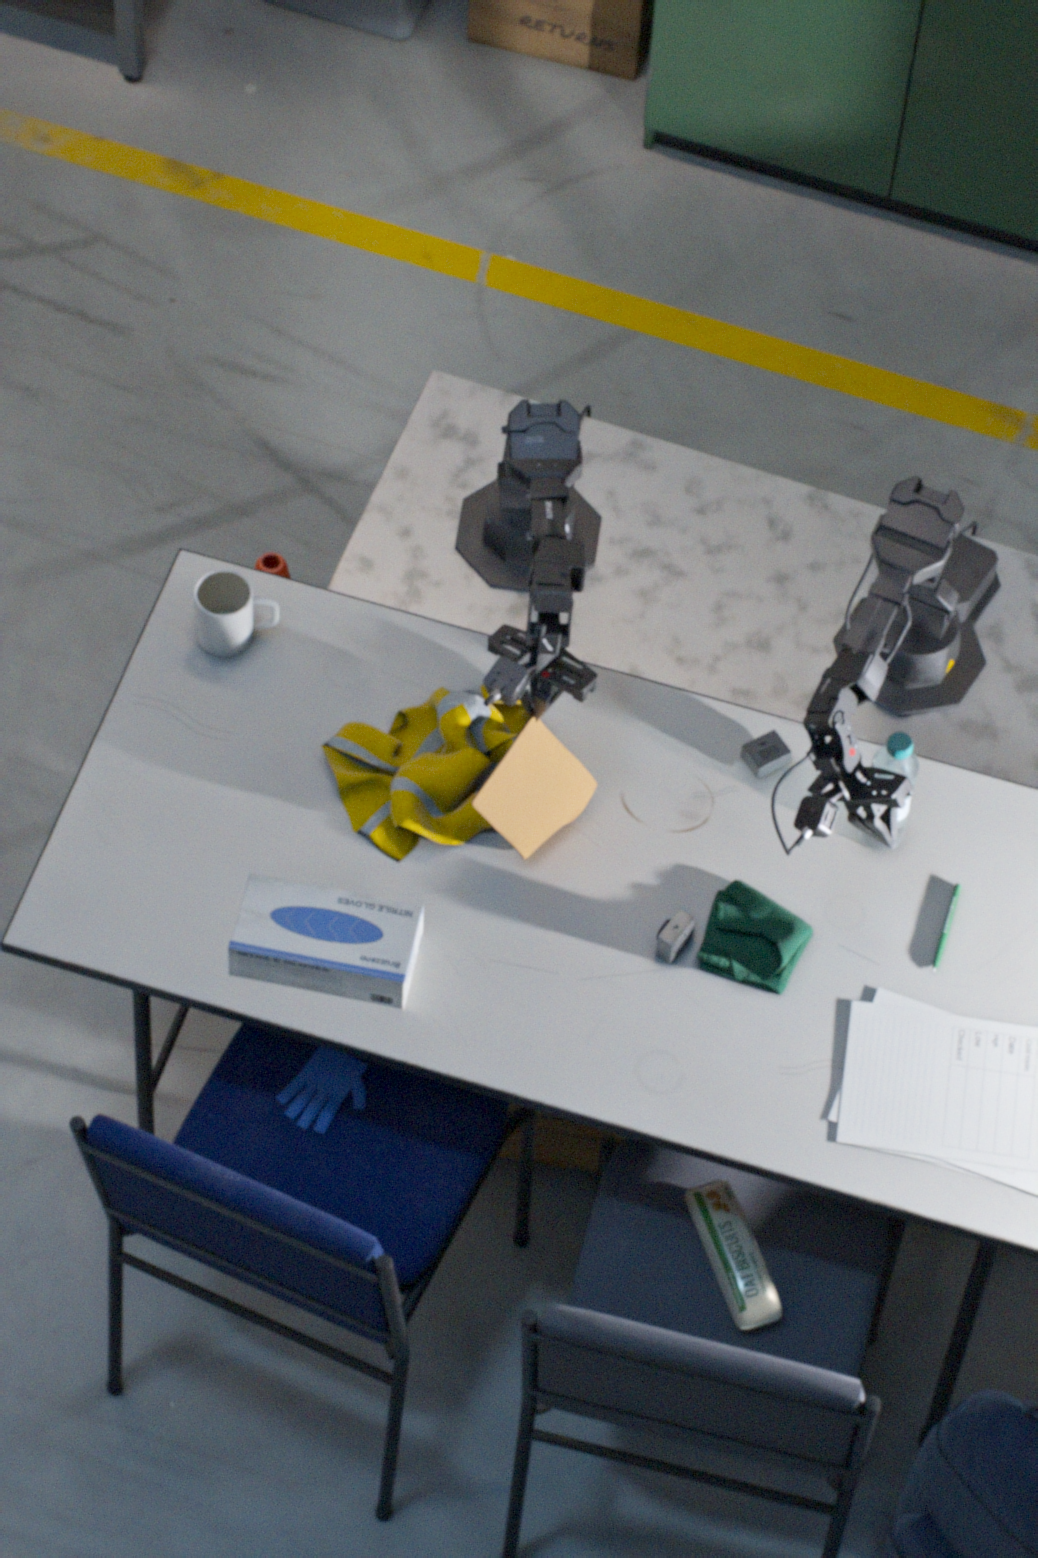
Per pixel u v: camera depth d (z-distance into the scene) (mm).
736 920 5027
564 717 5221
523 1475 5110
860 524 5506
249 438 6403
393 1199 5084
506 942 5016
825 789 4864
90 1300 5505
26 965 5812
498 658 4835
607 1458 5026
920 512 4974
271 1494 5351
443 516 5479
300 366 6496
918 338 6595
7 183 6696
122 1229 5098
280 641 5270
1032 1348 5532
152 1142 4729
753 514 5507
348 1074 5179
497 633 4924
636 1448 5416
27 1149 5636
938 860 5119
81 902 5019
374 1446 5399
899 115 6508
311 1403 5431
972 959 5035
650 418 6468
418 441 5553
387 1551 5312
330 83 6866
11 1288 5510
